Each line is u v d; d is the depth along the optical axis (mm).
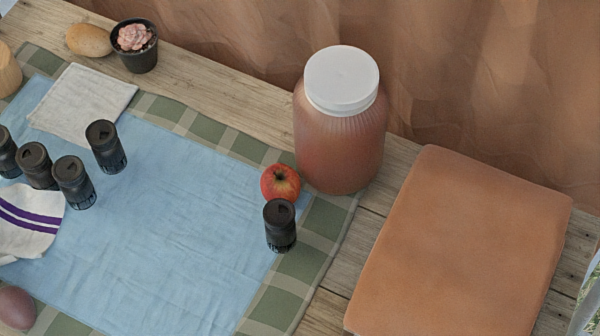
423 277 1160
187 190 1431
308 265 1356
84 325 1308
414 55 1350
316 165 1337
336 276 1347
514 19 1186
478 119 1413
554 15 1142
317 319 1309
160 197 1426
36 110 1519
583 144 1312
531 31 1175
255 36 1504
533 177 1483
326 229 1390
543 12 1139
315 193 1426
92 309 1321
